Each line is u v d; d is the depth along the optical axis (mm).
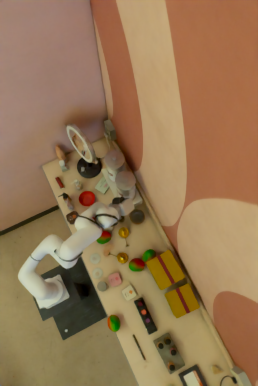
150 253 1679
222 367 1600
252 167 584
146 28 754
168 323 1663
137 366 1608
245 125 544
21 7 1001
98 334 2416
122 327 1661
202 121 693
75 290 1723
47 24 1096
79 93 1495
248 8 417
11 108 1379
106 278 1732
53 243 1434
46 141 1725
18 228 2657
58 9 1065
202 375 1592
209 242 1042
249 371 1321
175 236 1514
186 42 607
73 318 2439
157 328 1657
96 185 1866
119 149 1853
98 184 1868
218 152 687
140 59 886
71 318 2439
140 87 999
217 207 836
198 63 600
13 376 2345
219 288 1181
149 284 1719
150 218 1822
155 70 818
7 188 1990
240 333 1186
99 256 1762
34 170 1944
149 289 1712
